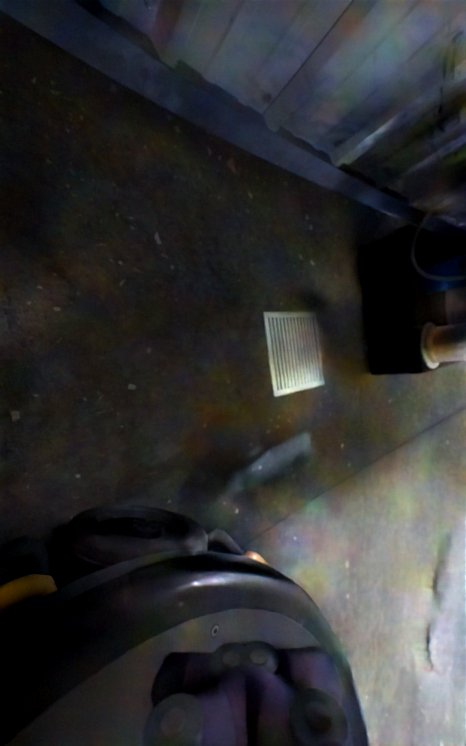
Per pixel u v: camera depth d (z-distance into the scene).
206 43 0.479
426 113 0.683
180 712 0.120
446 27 0.526
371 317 0.938
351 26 0.478
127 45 0.449
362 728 0.358
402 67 0.570
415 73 0.591
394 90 0.614
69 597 0.237
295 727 0.113
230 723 0.121
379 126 0.670
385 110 0.651
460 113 0.707
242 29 0.466
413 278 0.822
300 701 0.121
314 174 0.776
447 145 0.777
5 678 0.176
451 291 0.955
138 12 0.438
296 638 0.303
